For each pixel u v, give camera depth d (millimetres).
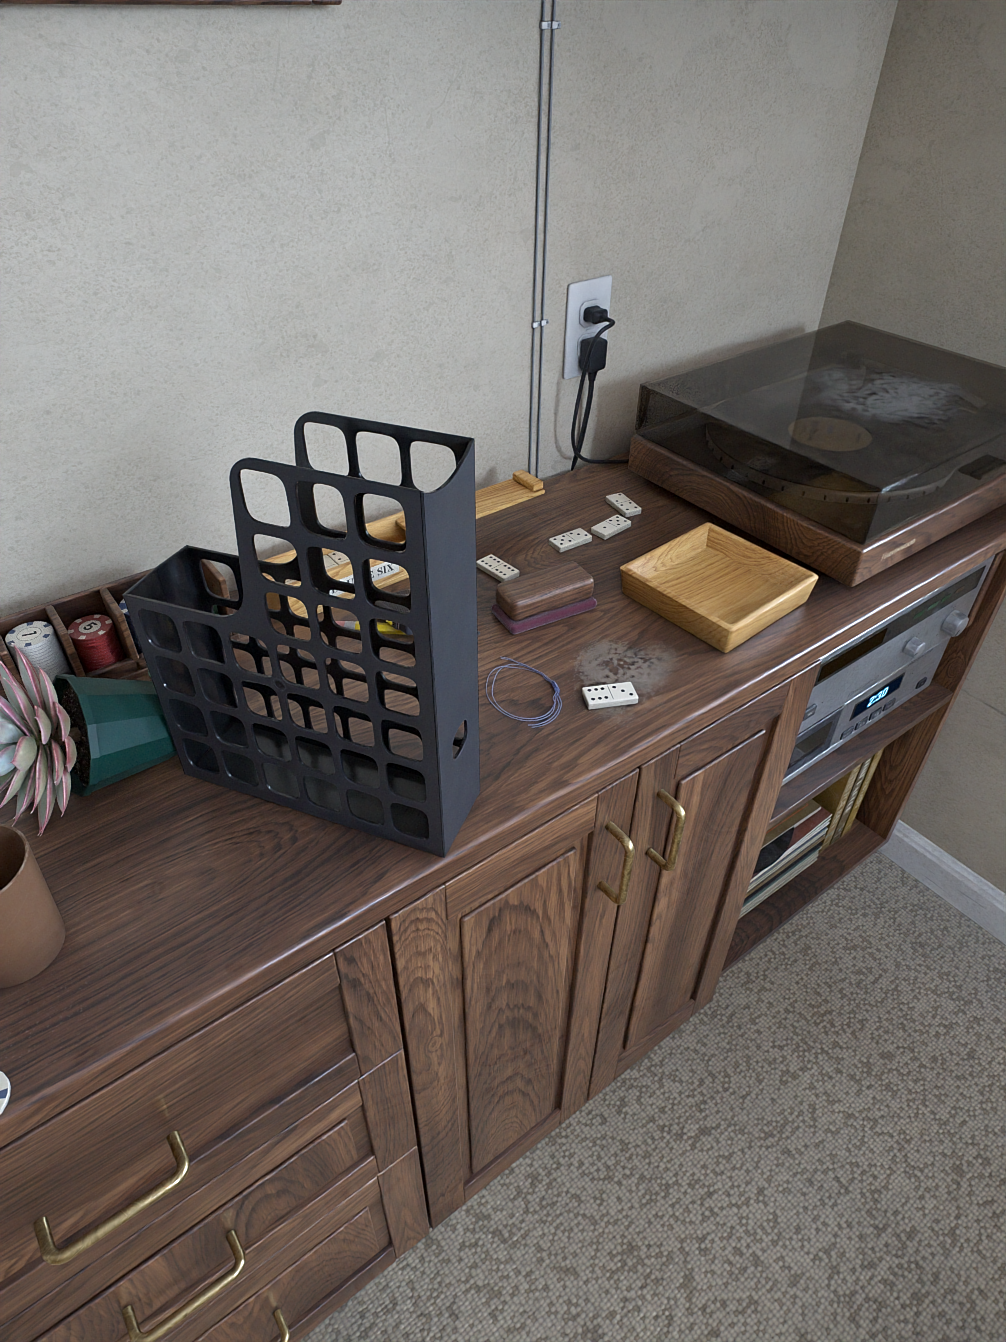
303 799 662
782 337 1298
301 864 636
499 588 857
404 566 477
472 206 872
